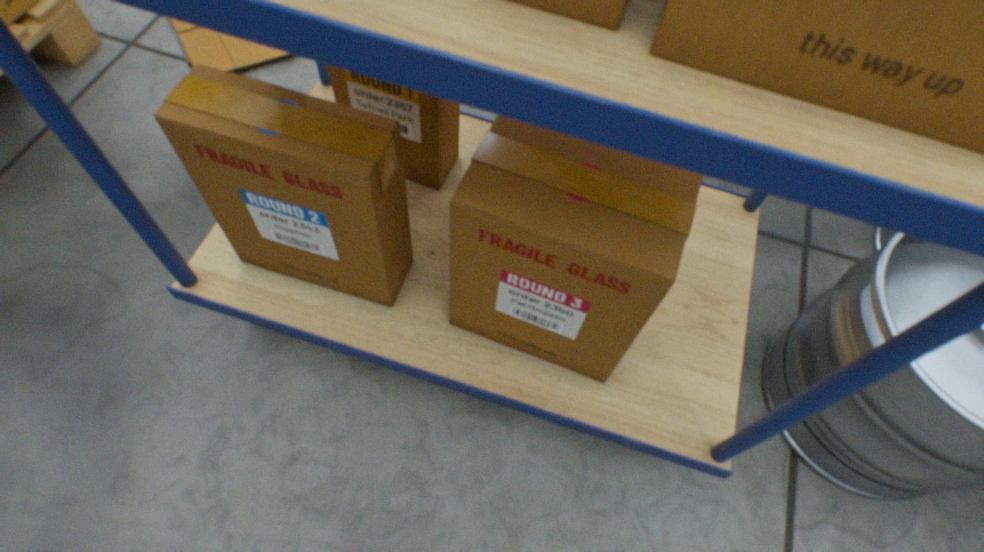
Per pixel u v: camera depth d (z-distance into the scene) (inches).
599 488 40.68
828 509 41.36
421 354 36.27
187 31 58.06
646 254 25.53
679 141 14.66
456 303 34.51
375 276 34.40
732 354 38.24
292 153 26.50
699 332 38.83
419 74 15.40
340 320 36.90
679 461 35.14
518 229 25.98
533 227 25.69
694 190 27.60
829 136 14.68
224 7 15.48
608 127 14.97
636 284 26.19
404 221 34.27
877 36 13.26
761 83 15.16
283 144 26.71
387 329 36.89
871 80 14.15
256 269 38.14
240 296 37.09
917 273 36.36
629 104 14.59
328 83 46.53
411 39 15.03
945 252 37.95
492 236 27.17
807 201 15.05
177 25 58.07
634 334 29.94
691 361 37.72
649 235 26.06
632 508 40.22
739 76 15.19
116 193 28.74
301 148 26.69
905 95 14.19
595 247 25.47
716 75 15.43
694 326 39.02
